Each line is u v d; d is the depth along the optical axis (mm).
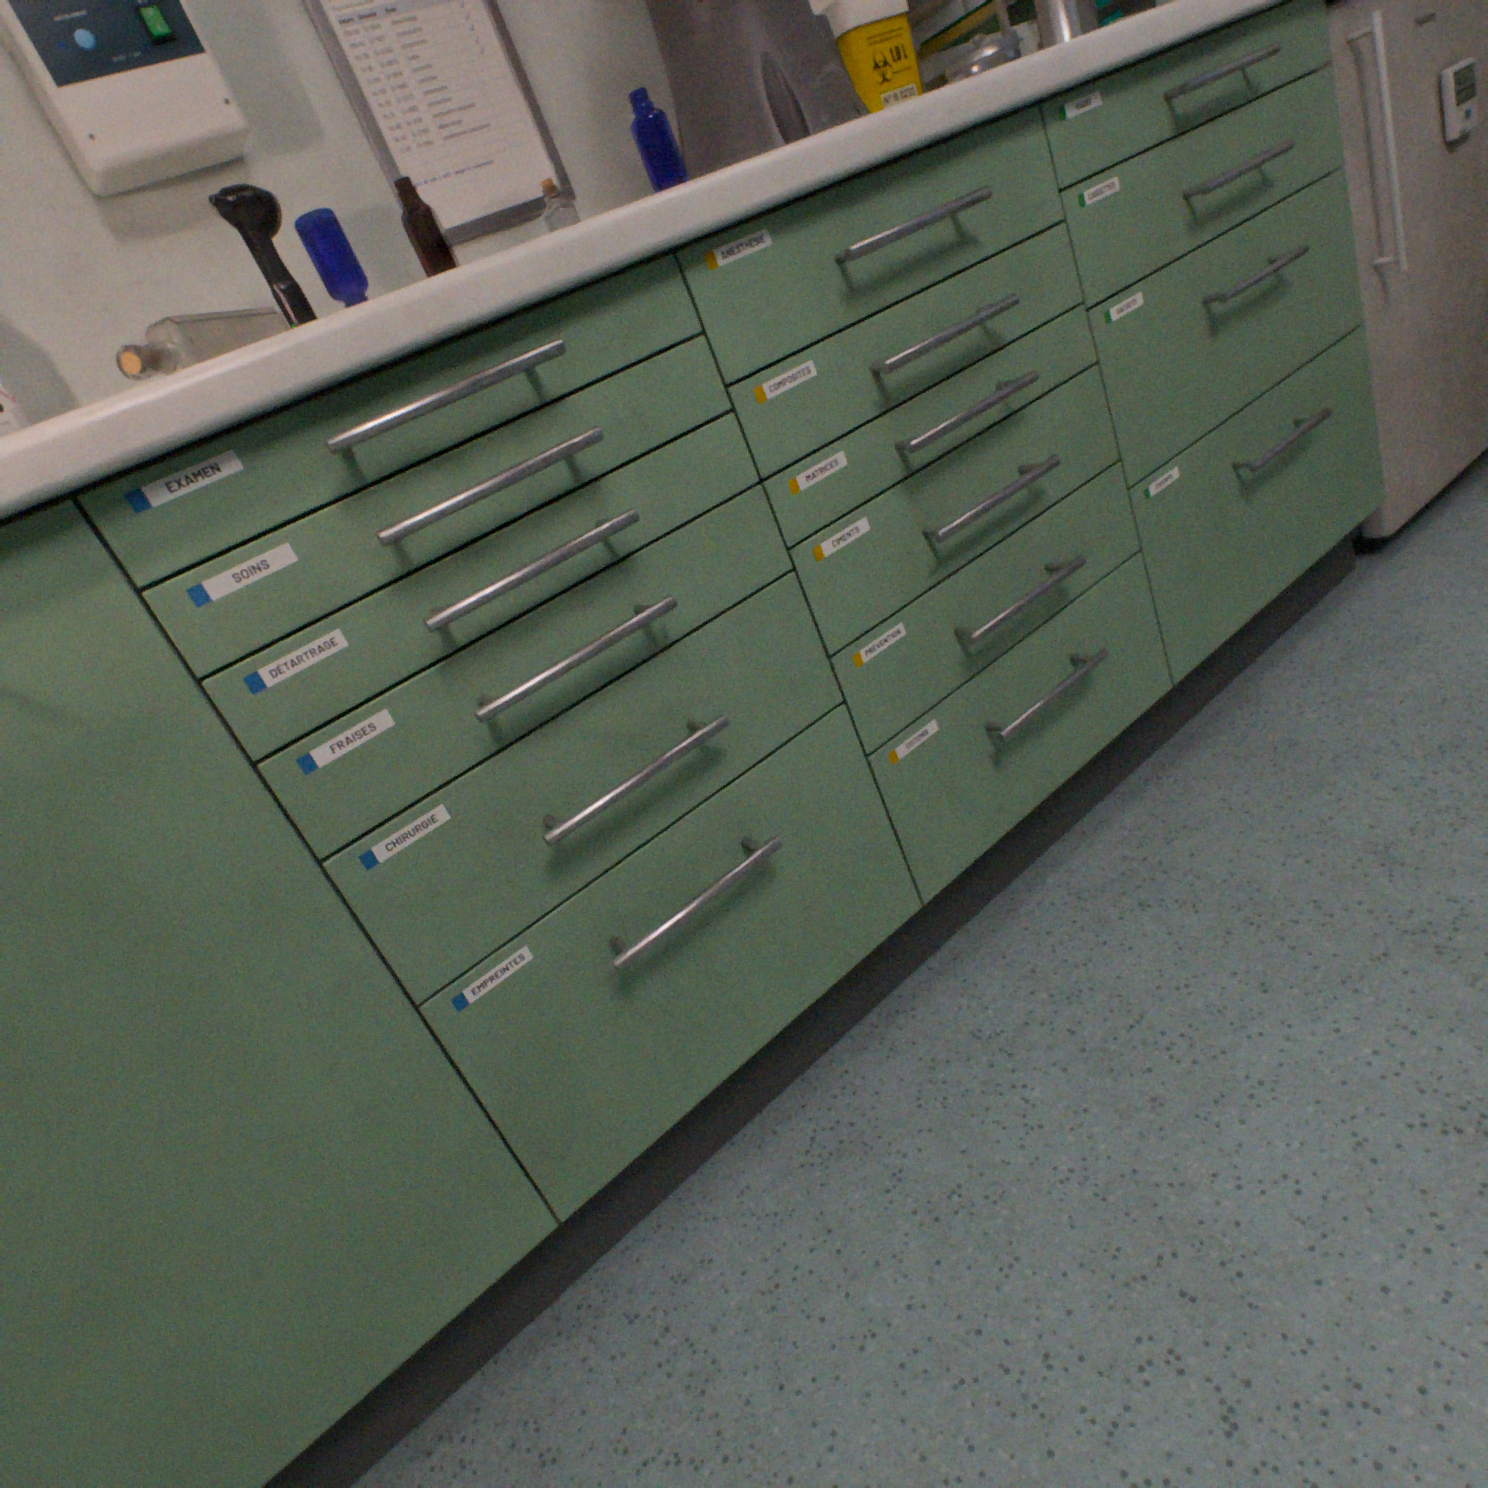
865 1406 776
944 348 1009
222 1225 738
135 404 614
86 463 604
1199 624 1321
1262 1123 854
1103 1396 717
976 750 1117
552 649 819
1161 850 1217
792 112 1037
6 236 1018
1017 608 1062
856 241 931
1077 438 1138
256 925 722
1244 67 1155
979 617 1090
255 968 726
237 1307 752
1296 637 1531
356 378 728
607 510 829
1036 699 1161
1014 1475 696
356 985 768
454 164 1242
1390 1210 752
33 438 589
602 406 814
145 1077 695
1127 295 1152
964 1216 886
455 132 1237
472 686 786
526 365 734
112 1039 681
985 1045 1052
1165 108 1144
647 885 902
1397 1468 619
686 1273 947
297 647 712
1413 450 1605
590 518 822
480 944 820
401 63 1193
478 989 824
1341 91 1355
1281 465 1377
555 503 804
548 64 1295
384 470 728
